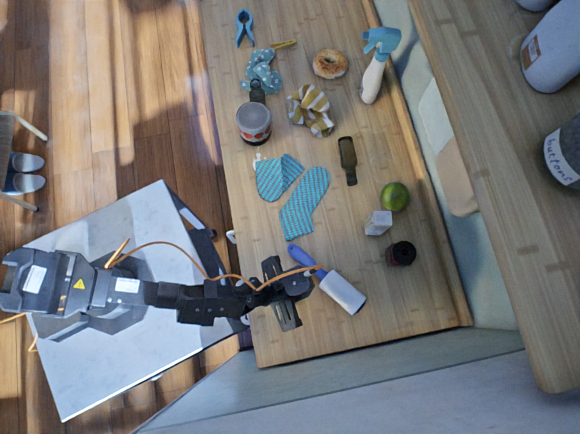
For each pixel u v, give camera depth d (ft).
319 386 1.854
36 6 7.006
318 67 3.384
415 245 3.058
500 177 1.123
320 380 2.002
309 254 3.046
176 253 3.318
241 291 2.238
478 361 1.673
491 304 2.498
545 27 1.092
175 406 2.074
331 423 1.233
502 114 1.177
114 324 3.137
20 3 7.030
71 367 3.078
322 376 2.106
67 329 3.038
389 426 1.092
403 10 2.953
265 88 3.333
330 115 3.365
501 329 2.423
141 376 3.058
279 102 3.403
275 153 3.274
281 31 3.601
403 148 3.278
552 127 1.164
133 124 6.339
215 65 3.509
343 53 3.532
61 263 1.894
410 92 3.129
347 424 1.190
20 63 6.679
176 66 6.626
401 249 2.822
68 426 5.149
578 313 1.019
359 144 3.291
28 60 6.693
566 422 0.857
